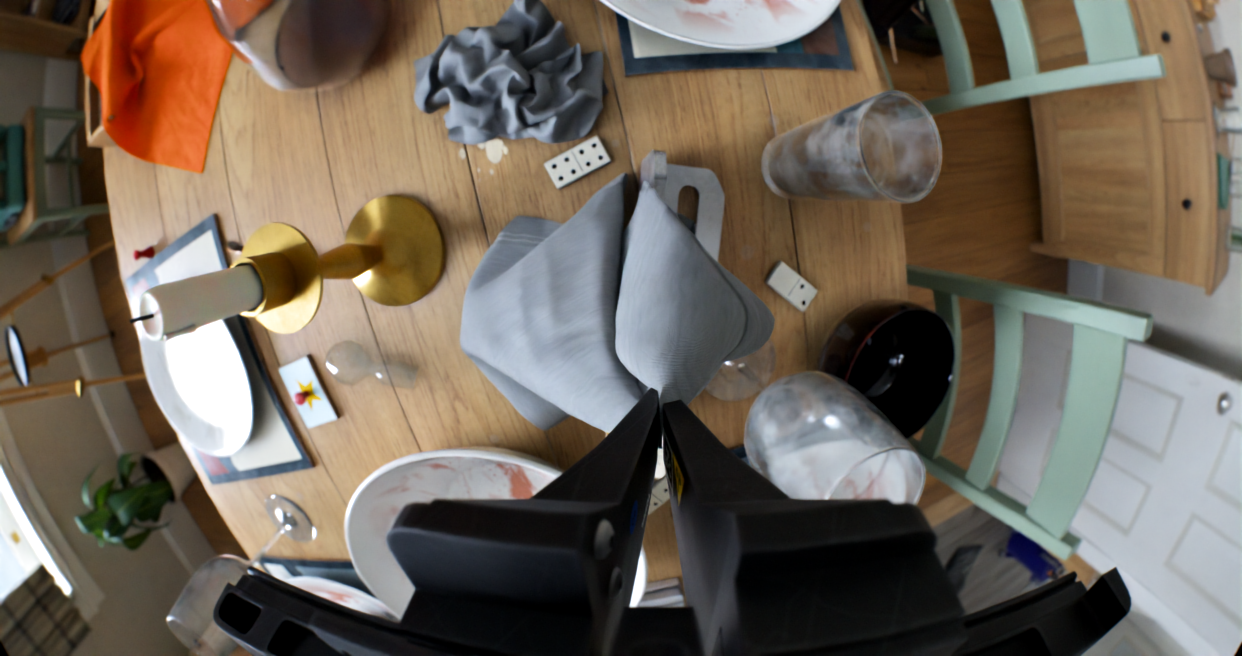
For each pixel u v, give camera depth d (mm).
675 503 95
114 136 218
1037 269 1237
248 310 155
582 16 290
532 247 325
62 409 666
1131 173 657
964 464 1428
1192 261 482
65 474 603
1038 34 820
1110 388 285
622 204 280
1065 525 329
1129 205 697
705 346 123
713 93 314
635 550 87
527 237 326
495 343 236
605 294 188
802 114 323
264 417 342
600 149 311
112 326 966
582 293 198
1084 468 320
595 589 53
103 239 880
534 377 194
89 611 455
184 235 288
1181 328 682
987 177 1126
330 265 218
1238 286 394
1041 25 789
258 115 278
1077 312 318
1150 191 597
